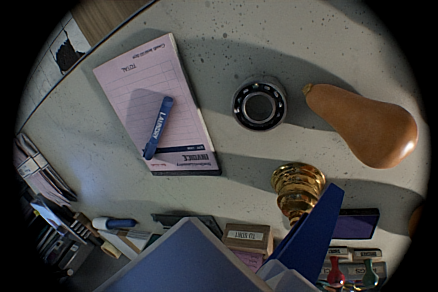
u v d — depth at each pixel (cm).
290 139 23.9
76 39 122.4
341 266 37.1
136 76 24.0
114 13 31.5
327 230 6.9
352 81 17.6
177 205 42.4
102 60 24.9
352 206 27.4
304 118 21.7
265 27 17.3
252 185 31.1
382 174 22.6
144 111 27.4
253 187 31.3
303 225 6.9
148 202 45.9
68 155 45.5
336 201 8.2
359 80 17.3
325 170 25.0
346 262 37.2
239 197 34.0
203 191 36.2
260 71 20.0
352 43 15.7
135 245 63.4
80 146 40.6
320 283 39.1
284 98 18.7
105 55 24.3
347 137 17.1
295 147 24.4
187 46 20.6
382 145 14.5
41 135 44.7
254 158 27.5
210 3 17.3
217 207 38.1
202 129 26.2
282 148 25.1
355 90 18.0
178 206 42.5
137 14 20.1
